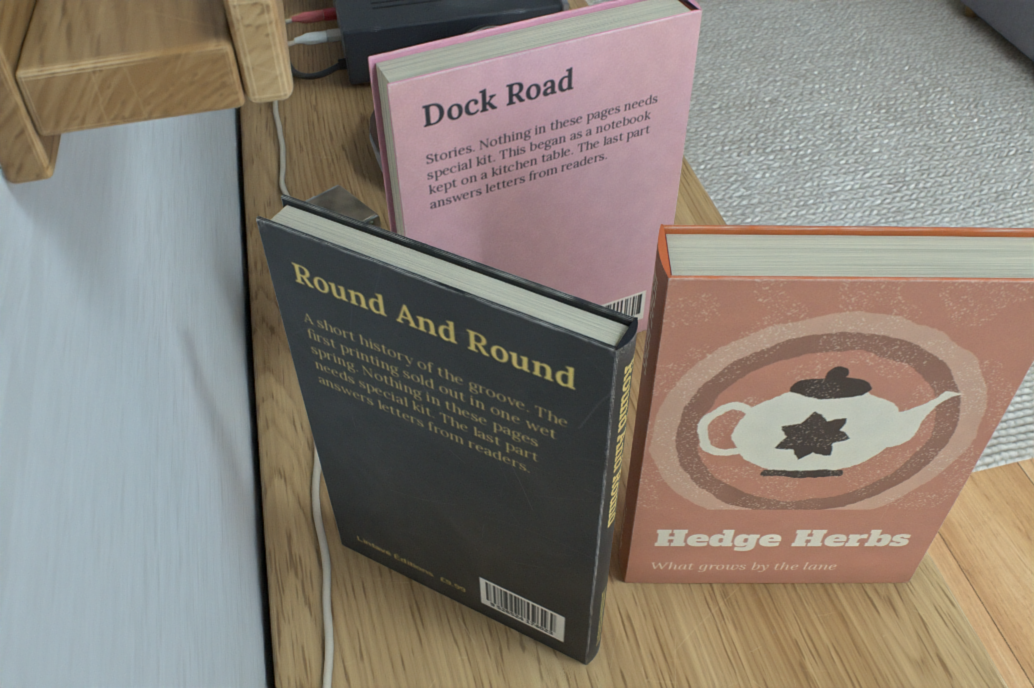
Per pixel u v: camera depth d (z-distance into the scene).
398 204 0.493
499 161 0.481
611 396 0.320
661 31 0.470
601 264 0.567
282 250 0.359
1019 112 2.218
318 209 0.357
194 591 0.356
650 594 0.495
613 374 0.313
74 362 0.260
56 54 0.214
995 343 0.364
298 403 0.589
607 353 0.307
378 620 0.486
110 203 0.332
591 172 0.514
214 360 0.500
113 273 0.320
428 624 0.484
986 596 1.347
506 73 0.448
